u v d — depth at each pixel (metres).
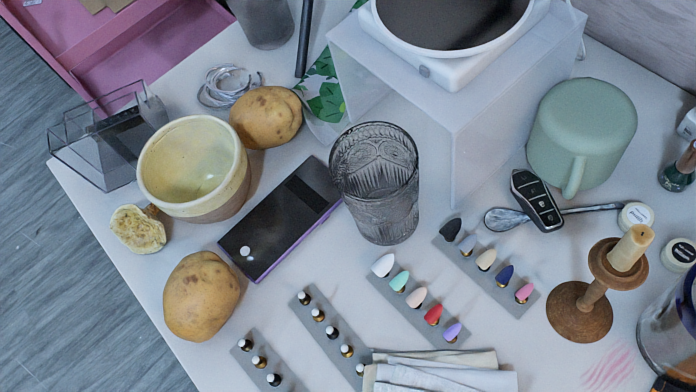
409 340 0.517
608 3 0.597
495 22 0.437
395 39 0.447
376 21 0.461
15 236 1.590
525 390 0.480
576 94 0.511
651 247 0.520
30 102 1.840
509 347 0.499
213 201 0.532
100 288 1.462
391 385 0.482
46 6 1.421
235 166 0.536
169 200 0.593
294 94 0.620
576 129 0.491
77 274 1.494
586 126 0.491
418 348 0.512
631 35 0.602
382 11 0.464
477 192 0.577
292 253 0.580
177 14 1.812
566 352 0.489
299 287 0.561
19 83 1.893
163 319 0.570
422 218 0.574
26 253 1.555
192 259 0.527
